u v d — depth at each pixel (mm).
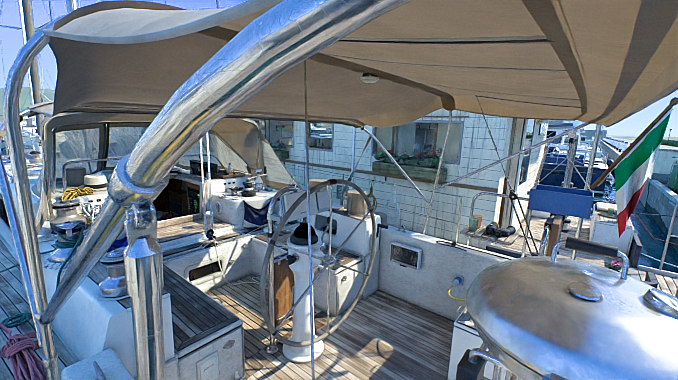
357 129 4983
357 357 2246
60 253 1788
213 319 1927
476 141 3856
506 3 372
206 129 166
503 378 1821
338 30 130
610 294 461
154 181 205
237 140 4157
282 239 2158
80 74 985
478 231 2483
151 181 203
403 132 6144
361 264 2924
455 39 578
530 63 747
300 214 2027
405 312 2817
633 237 4227
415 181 4457
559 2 332
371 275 3055
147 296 240
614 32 383
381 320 2688
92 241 297
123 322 1399
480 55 721
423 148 7777
